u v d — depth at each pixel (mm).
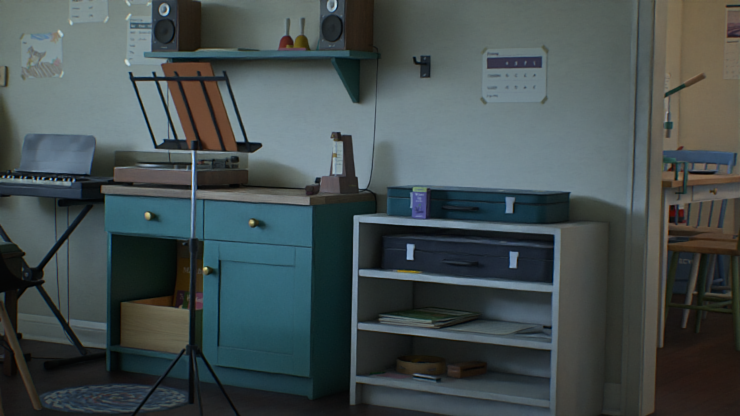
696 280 7812
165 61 6004
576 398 4846
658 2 4931
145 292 5833
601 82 5018
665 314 6749
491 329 4977
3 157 6507
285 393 5292
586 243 4852
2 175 6028
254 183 5798
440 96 5346
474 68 5269
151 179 5537
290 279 5199
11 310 5514
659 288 6563
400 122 5439
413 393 5033
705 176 7157
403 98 5428
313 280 5156
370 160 5514
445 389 4915
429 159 5381
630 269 4976
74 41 6260
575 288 4793
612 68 4995
